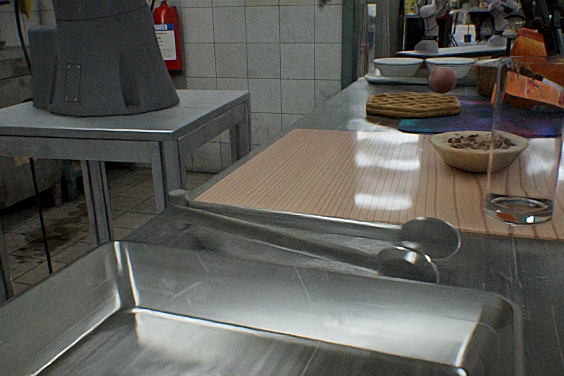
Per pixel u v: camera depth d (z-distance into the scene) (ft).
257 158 2.529
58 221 9.233
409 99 3.613
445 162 2.291
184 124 2.971
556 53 2.333
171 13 10.368
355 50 10.069
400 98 3.601
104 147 2.948
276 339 1.188
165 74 3.482
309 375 1.072
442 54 15.090
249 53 10.583
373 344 1.133
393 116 3.397
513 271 1.461
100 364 1.120
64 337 1.165
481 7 34.720
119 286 1.321
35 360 1.093
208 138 3.320
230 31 10.564
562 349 1.136
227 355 1.139
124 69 3.257
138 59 3.284
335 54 10.076
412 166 2.353
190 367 1.104
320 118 3.391
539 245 1.608
